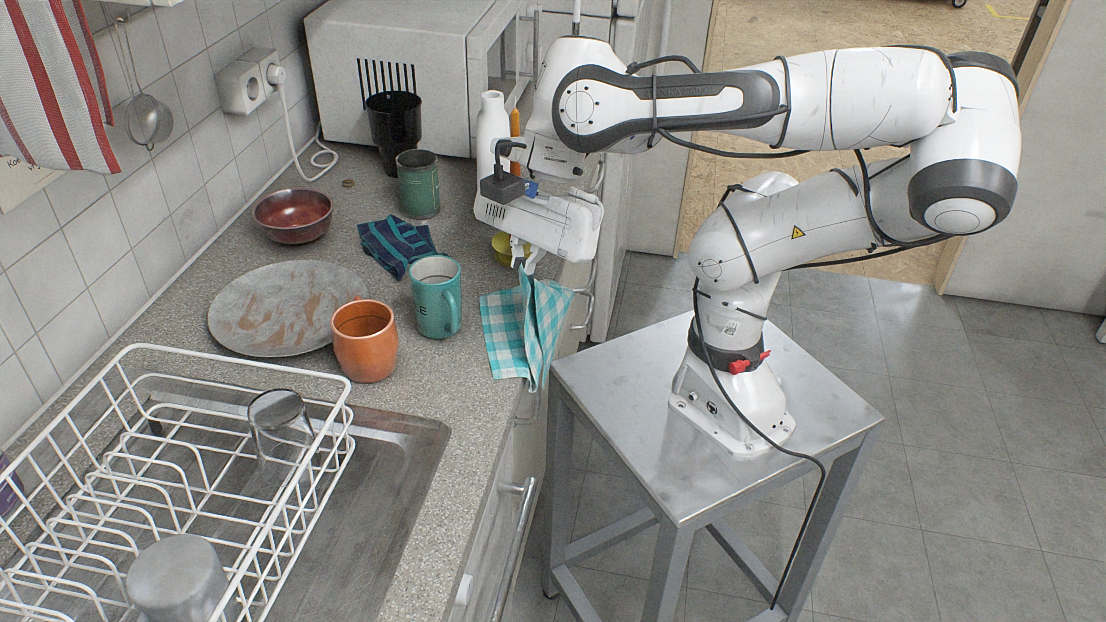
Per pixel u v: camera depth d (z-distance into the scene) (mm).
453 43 1445
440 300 1114
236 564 836
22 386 986
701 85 823
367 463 980
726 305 1158
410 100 1521
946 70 793
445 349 1149
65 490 925
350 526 905
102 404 1033
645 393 1320
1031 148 2444
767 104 808
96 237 1075
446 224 1418
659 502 1151
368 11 1517
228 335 1132
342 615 811
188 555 733
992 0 5796
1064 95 2329
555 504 1581
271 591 837
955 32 5179
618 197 2144
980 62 836
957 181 785
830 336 2620
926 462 2195
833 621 1802
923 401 2389
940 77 777
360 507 927
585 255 1007
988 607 1845
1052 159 2453
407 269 1304
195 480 949
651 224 2885
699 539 1965
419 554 875
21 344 975
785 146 867
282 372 1098
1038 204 2553
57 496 863
